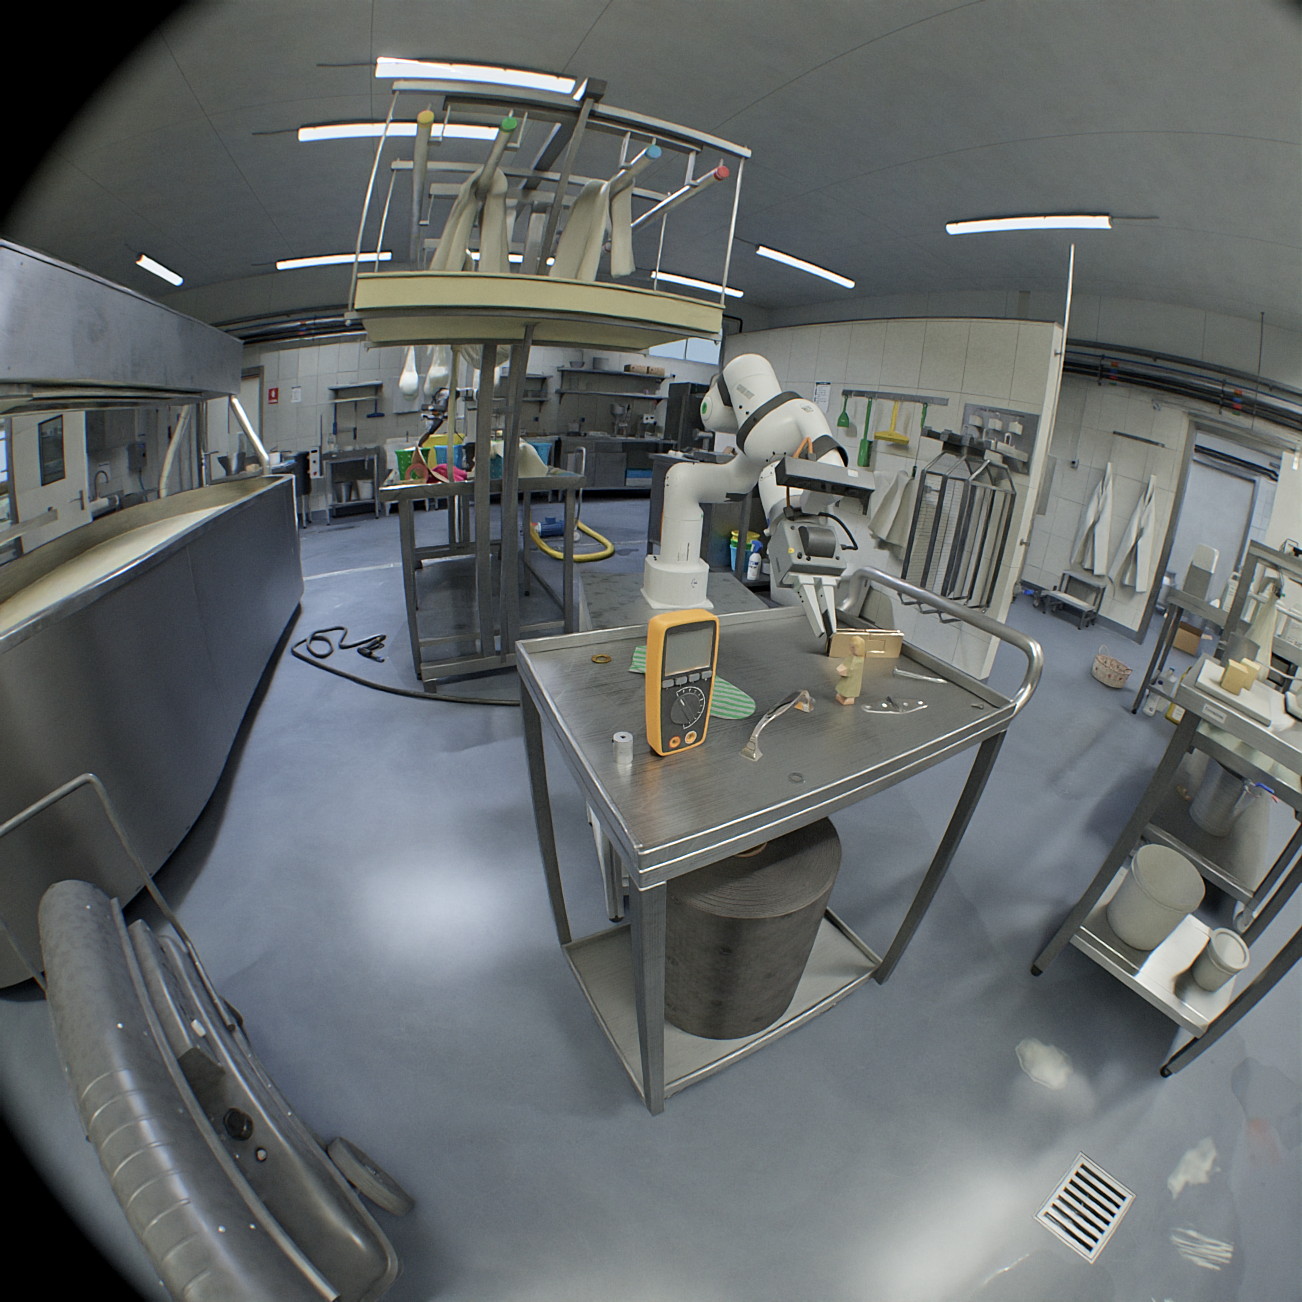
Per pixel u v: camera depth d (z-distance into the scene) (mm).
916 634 2843
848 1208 591
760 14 1093
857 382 2830
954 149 2058
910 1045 935
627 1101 768
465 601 2994
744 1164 674
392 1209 374
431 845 1274
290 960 795
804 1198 612
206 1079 319
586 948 948
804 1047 929
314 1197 277
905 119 1860
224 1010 490
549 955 1055
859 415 2877
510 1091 728
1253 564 1041
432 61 1075
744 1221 564
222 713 1156
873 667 780
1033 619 4269
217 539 1175
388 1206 372
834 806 493
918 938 1228
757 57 1452
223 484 2275
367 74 981
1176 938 946
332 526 4775
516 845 1354
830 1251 509
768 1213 582
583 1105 741
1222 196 1264
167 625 822
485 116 1800
